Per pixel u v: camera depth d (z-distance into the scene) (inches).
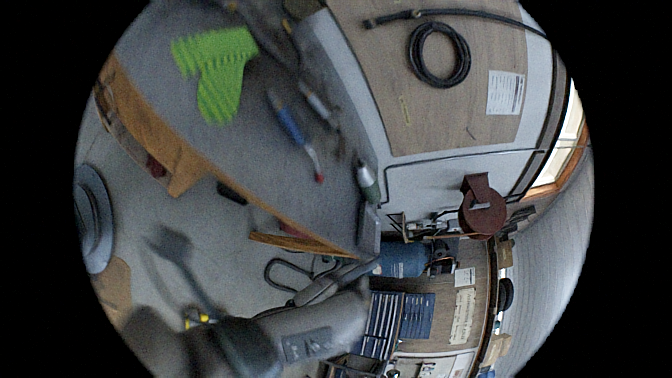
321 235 12.69
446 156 31.61
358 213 20.86
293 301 4.15
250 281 37.38
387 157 36.80
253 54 7.30
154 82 2.46
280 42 9.67
